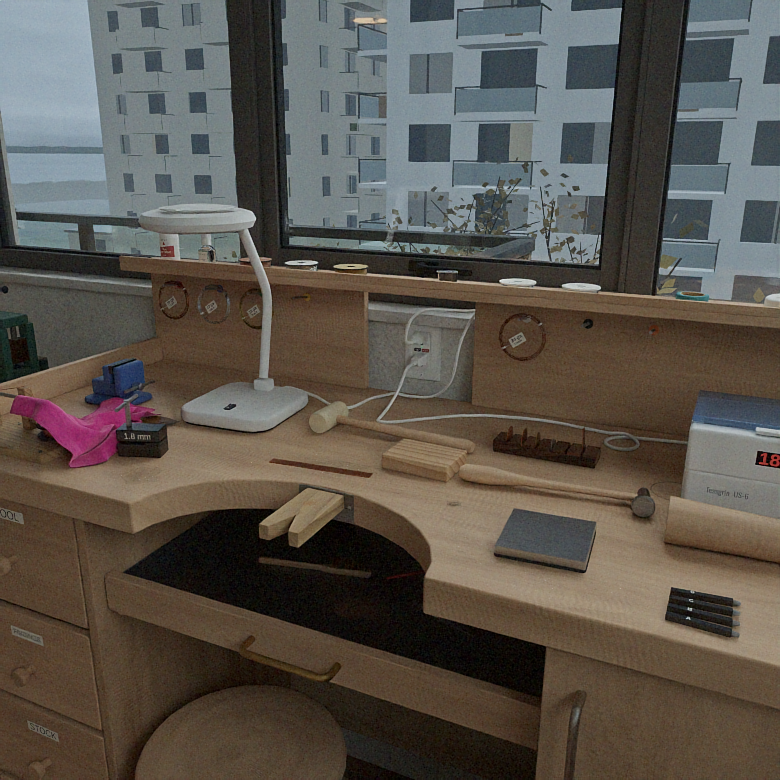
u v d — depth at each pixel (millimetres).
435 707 898
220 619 1014
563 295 1118
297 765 1112
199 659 1345
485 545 849
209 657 1372
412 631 1055
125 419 1192
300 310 1418
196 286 1507
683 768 735
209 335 1527
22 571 1141
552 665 766
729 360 1122
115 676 1151
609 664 738
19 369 1547
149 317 1635
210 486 1012
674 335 1145
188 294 1521
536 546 819
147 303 1626
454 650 1015
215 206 1064
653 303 1067
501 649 1017
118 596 1092
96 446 1123
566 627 730
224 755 1131
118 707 1166
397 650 1014
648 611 728
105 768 1193
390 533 944
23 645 1195
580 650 730
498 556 823
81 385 1404
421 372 1385
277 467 1056
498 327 1261
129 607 1088
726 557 827
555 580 780
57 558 1096
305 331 1426
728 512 830
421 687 899
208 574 1194
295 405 1256
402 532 924
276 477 1023
